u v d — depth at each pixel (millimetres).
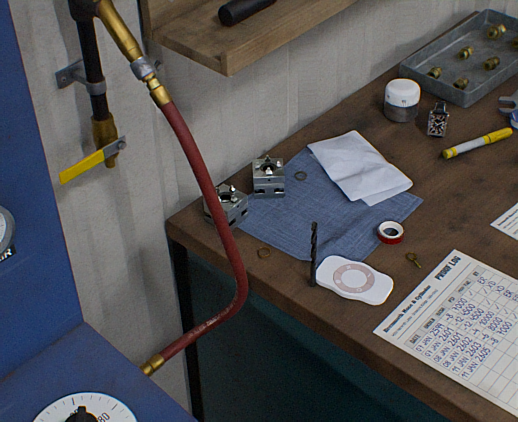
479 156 1485
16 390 1007
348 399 1309
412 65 1693
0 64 818
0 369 1005
